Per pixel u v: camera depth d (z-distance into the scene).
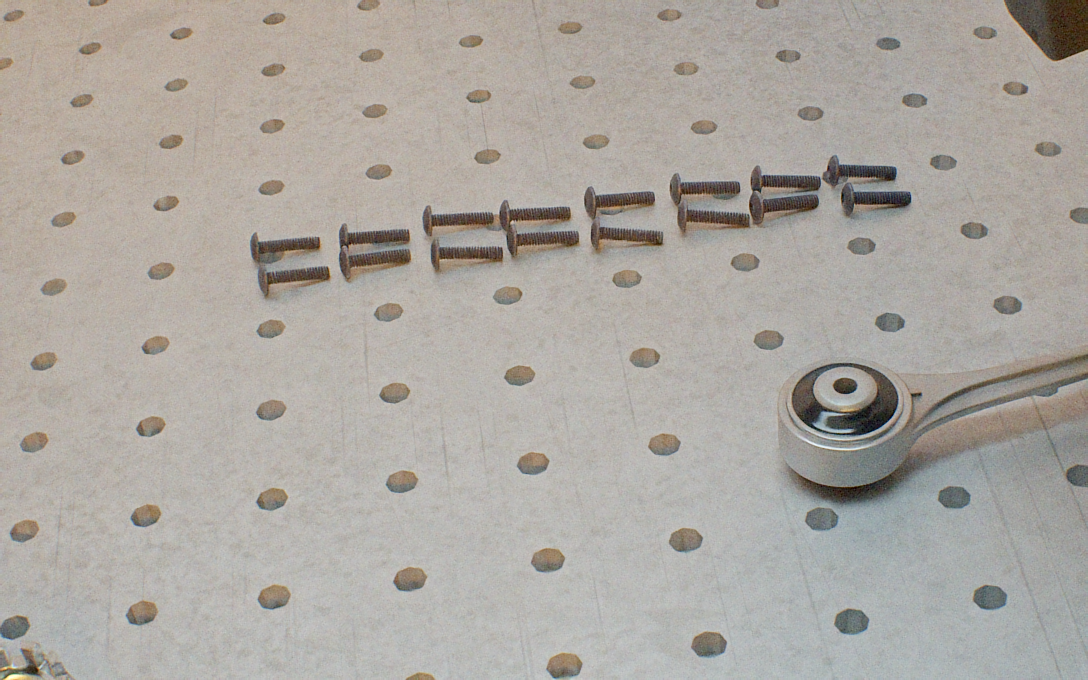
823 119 0.913
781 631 0.678
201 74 0.982
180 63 0.992
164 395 0.794
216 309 0.835
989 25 0.968
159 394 0.795
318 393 0.789
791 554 0.705
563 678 0.683
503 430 0.766
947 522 0.712
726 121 0.916
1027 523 0.708
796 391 0.727
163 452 0.768
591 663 0.672
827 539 0.710
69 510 0.745
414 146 0.918
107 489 0.753
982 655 0.662
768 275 0.828
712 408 0.767
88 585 0.714
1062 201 0.854
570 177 0.890
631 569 0.705
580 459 0.751
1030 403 0.757
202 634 0.692
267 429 0.775
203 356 0.812
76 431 0.781
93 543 0.731
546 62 0.965
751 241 0.846
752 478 0.737
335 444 0.766
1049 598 0.679
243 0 1.036
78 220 0.893
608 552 0.712
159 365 0.809
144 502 0.747
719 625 0.682
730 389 0.775
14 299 0.851
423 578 0.716
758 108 0.923
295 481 0.751
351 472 0.753
